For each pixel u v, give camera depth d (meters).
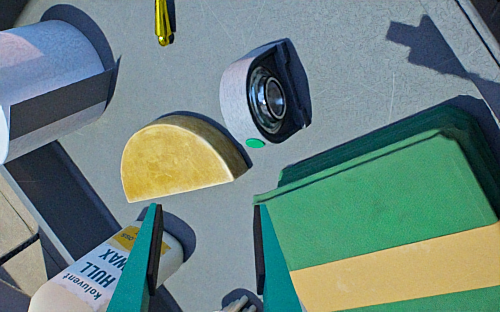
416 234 0.314
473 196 0.285
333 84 0.364
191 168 0.432
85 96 0.458
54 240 0.526
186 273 0.543
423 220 0.308
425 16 0.314
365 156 0.319
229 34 0.391
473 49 0.248
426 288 0.326
